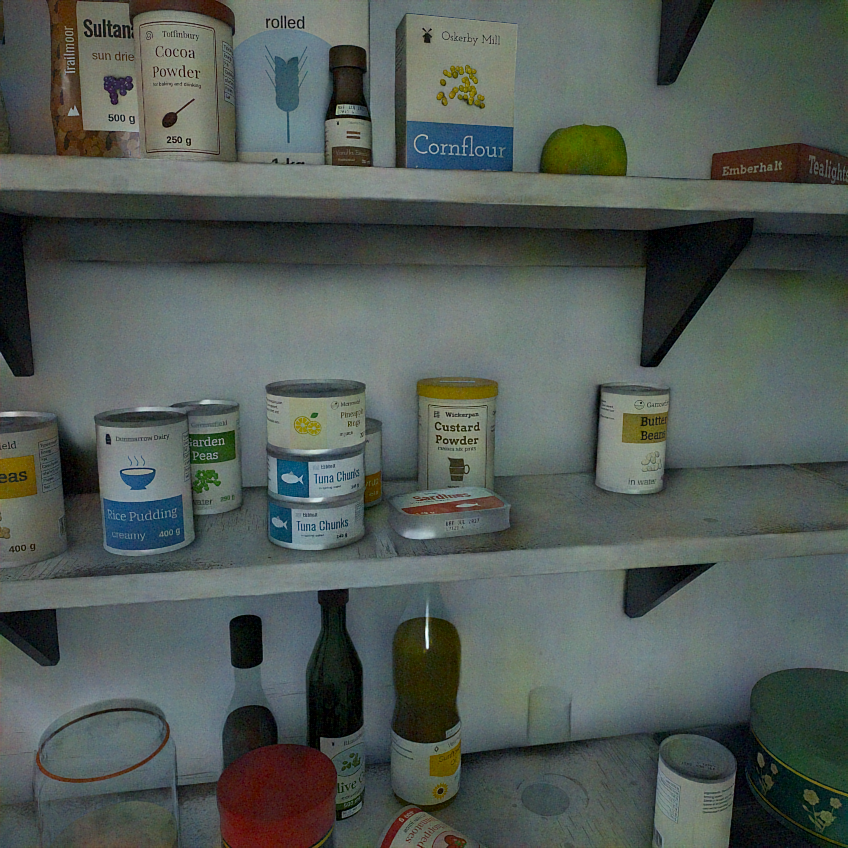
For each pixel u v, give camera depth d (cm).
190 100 52.4
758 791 82.6
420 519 63.9
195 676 83.5
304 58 63.6
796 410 91.9
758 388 90.4
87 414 76.2
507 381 84.1
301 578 58.7
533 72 78.4
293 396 59.4
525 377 84.4
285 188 53.2
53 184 50.3
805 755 76.0
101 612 80.2
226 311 77.0
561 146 71.4
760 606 96.2
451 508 66.2
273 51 63.4
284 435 60.3
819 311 90.0
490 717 91.6
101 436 58.8
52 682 80.5
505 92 68.8
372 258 76.8
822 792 75.3
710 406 89.6
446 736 79.4
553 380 85.2
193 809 81.4
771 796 80.4
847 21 84.0
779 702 84.9
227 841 63.1
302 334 78.9
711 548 65.3
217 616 82.7
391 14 74.7
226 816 62.2
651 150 82.4
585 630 91.9
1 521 56.4
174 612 81.7
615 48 79.6
